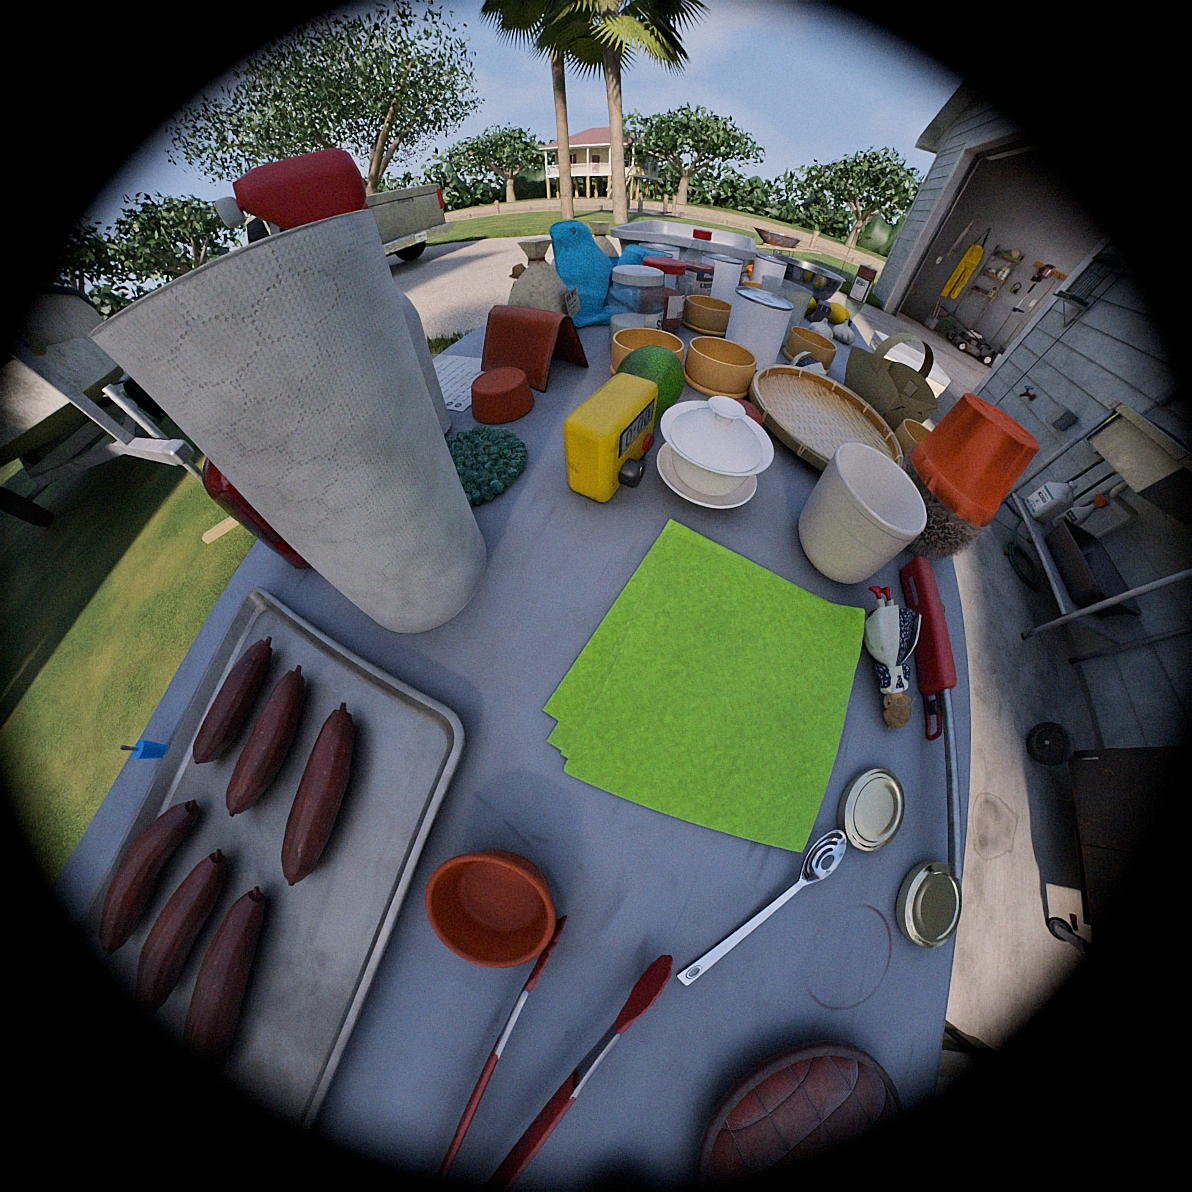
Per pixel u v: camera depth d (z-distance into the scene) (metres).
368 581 0.169
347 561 0.151
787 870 0.152
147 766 0.155
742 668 0.216
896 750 0.181
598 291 0.445
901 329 3.159
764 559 0.262
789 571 0.257
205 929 0.105
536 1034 0.102
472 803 0.181
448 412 0.334
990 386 1.611
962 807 0.149
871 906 0.128
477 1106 0.069
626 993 0.117
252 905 0.111
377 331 0.094
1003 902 0.461
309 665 0.217
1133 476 0.520
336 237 0.059
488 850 0.161
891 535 0.173
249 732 0.185
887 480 0.212
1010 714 0.764
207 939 0.102
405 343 0.115
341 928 0.125
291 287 0.057
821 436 0.343
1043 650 0.875
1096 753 0.470
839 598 0.245
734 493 0.280
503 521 0.280
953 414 0.175
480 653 0.229
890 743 0.185
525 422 0.342
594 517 0.281
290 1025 0.086
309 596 0.248
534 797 0.184
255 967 0.100
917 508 0.186
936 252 2.810
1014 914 0.435
